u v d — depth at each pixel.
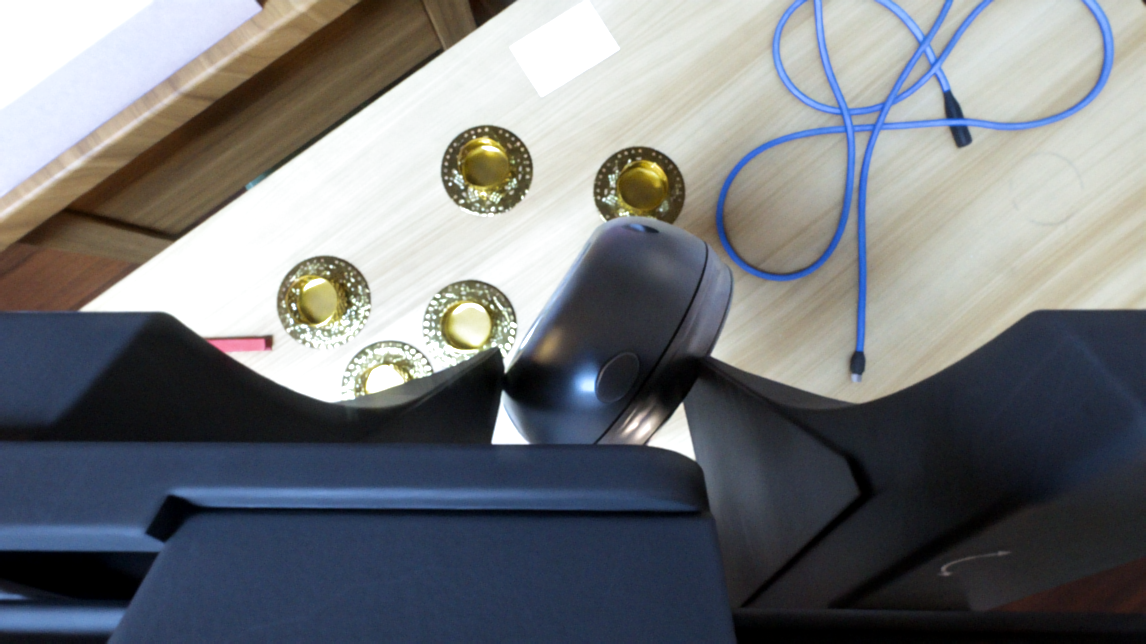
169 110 0.366
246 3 0.352
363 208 0.398
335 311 0.392
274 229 0.397
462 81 0.403
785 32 0.408
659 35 0.407
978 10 0.405
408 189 0.399
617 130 0.403
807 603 0.072
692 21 0.408
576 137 0.403
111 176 0.409
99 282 1.108
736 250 0.401
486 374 0.127
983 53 0.410
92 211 0.426
